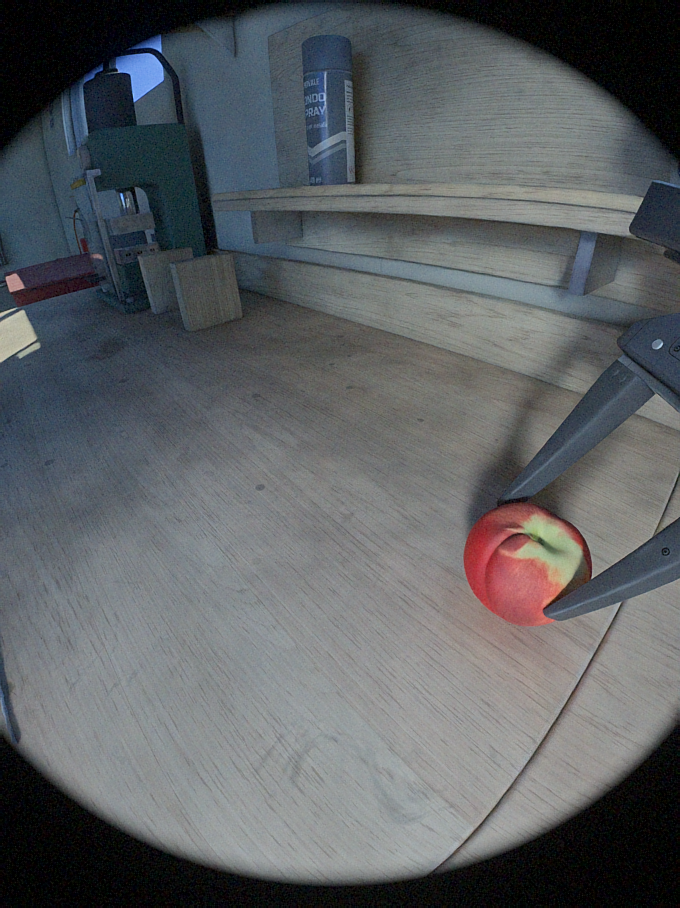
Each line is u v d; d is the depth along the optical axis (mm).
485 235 470
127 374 570
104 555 287
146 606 250
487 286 522
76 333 768
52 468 382
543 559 198
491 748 175
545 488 329
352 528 302
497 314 505
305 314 774
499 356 529
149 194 919
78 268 1357
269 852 141
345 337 655
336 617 241
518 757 169
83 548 293
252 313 797
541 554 200
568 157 360
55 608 248
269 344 643
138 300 871
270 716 194
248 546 291
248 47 632
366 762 174
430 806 156
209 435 421
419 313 601
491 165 424
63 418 469
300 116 600
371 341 634
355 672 212
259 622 240
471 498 324
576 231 390
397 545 286
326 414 447
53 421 464
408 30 403
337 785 166
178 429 434
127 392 519
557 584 191
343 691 204
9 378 595
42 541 299
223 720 192
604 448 371
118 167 773
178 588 262
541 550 201
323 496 333
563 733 176
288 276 815
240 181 836
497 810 151
